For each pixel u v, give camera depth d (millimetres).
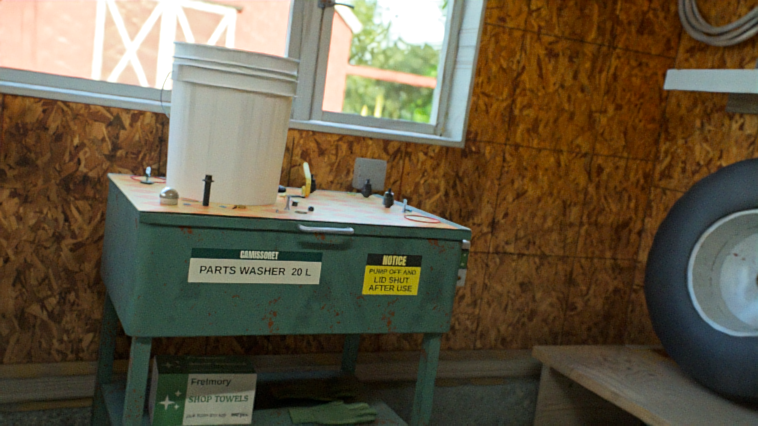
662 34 2960
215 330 1651
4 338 2140
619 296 3100
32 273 2140
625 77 2921
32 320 2162
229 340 2418
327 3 2463
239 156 1736
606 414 2782
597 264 3023
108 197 1983
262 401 2058
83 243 2182
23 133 2072
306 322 1741
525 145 2780
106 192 2185
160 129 2218
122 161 2189
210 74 1701
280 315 1711
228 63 1686
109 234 1918
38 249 2136
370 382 2575
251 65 1705
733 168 2515
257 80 1718
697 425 2164
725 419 2248
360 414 2011
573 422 2721
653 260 2678
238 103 1712
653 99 2998
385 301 1821
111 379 2201
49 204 2128
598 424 2773
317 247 1721
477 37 2612
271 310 1699
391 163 2558
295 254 1700
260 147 1759
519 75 2717
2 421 2063
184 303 1612
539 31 2721
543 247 2895
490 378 2794
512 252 2837
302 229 1655
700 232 2557
